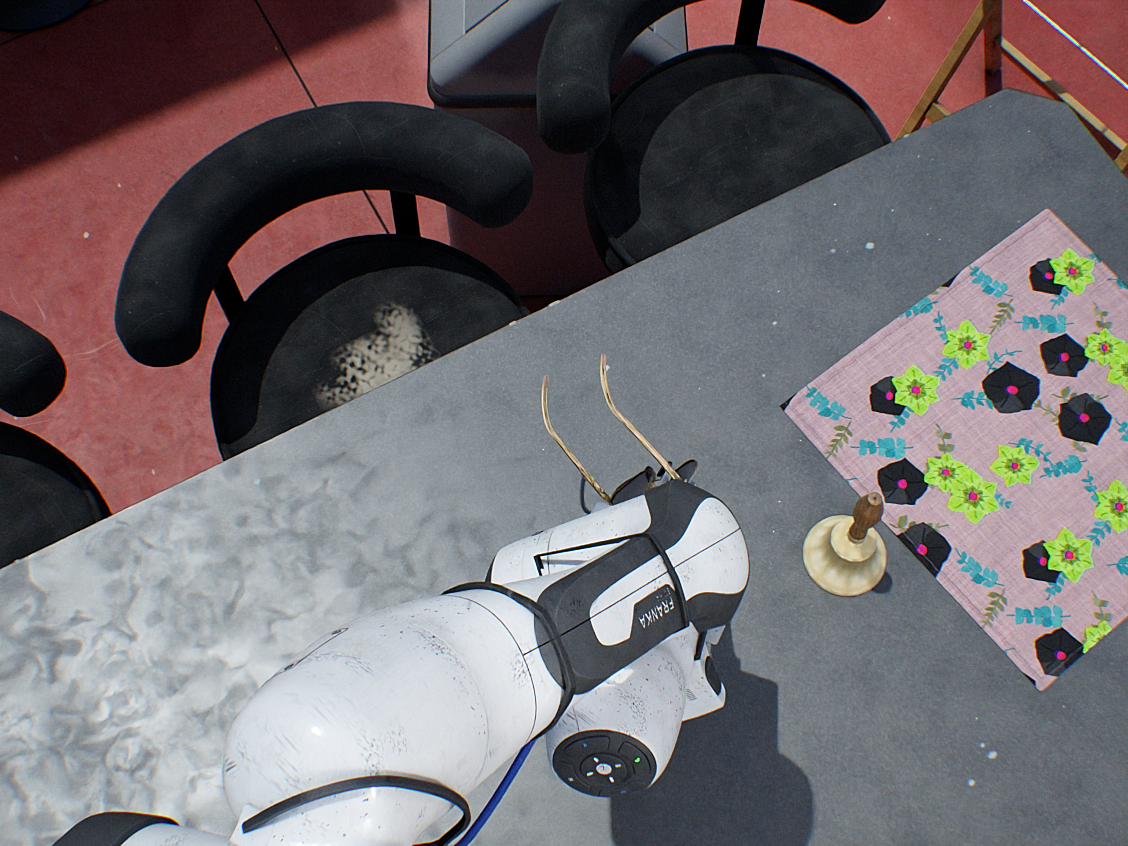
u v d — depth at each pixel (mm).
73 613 1423
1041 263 1594
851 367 1540
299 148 1674
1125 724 1397
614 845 1346
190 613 1425
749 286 1577
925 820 1359
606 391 1255
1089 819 1361
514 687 779
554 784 1367
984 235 1608
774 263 1589
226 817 1349
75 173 2809
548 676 794
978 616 1436
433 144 1678
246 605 1429
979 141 1656
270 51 2928
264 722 679
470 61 2073
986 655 1422
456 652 757
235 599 1431
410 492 1478
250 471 1484
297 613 1427
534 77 2105
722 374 1536
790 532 1468
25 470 1729
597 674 810
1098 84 2933
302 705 678
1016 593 1446
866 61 2943
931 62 2946
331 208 2787
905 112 2896
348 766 668
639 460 1496
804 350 1548
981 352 1550
